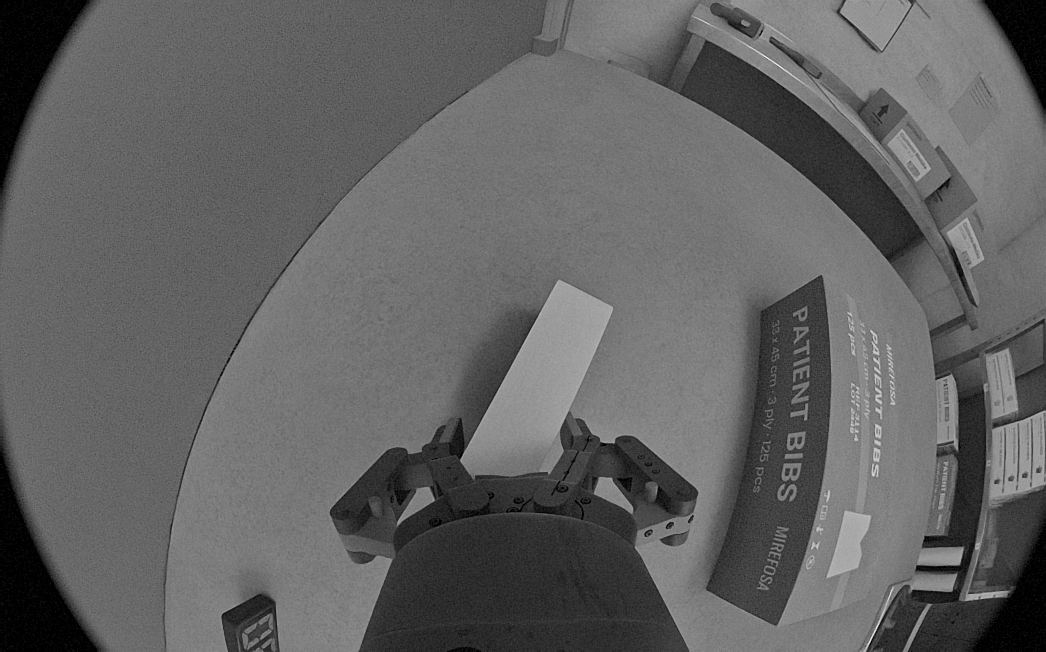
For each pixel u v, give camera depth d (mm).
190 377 157
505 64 415
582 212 308
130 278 82
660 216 323
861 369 179
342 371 220
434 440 158
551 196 311
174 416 139
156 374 118
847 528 124
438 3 211
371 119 253
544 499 90
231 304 190
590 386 243
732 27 462
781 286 318
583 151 347
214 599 102
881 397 172
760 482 200
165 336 124
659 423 238
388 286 252
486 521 59
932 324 760
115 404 74
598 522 87
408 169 304
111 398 70
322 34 136
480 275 266
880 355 191
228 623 70
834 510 130
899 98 384
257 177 166
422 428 214
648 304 278
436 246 272
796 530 138
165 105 59
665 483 102
